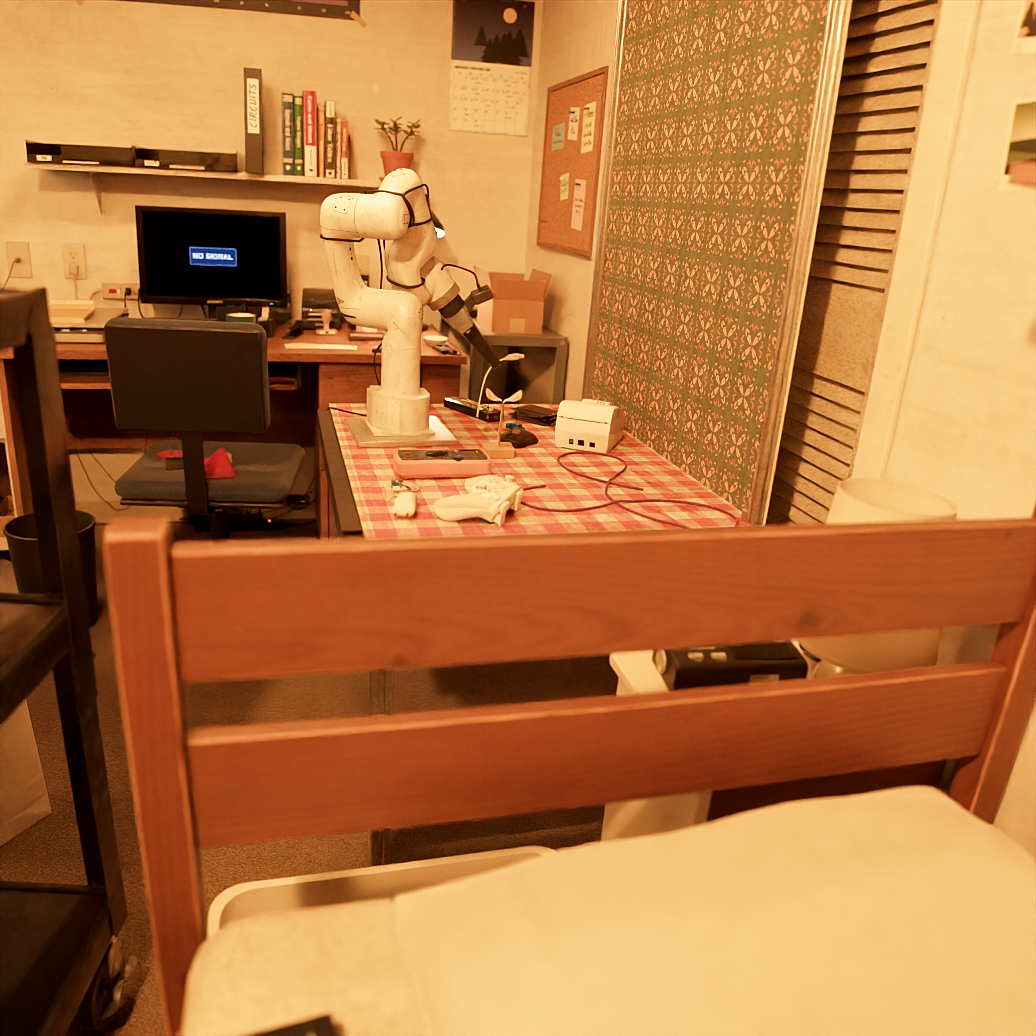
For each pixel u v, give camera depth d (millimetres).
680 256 1679
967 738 989
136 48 2567
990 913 683
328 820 802
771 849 743
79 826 1195
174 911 782
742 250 1455
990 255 1041
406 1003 701
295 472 2384
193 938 799
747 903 681
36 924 1159
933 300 1141
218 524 2420
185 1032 683
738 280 1472
